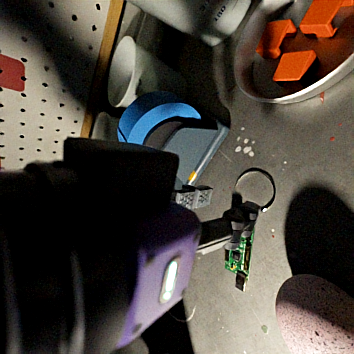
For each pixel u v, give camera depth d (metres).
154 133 0.208
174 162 0.075
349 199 0.156
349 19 0.159
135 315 0.058
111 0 0.258
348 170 0.158
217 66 0.269
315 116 0.176
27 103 0.300
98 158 0.054
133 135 0.204
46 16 0.245
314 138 0.176
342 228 0.159
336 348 0.118
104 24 0.274
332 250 0.164
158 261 0.059
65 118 0.340
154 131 0.206
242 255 0.225
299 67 0.167
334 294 0.133
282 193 0.196
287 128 0.195
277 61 0.201
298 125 0.187
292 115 0.191
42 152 0.364
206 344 0.266
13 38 0.246
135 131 0.202
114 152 0.055
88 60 0.295
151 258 0.055
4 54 0.253
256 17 0.198
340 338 0.119
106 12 0.267
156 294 0.063
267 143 0.210
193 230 0.071
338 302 0.129
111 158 0.054
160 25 0.307
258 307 0.211
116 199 0.060
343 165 0.160
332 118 0.167
